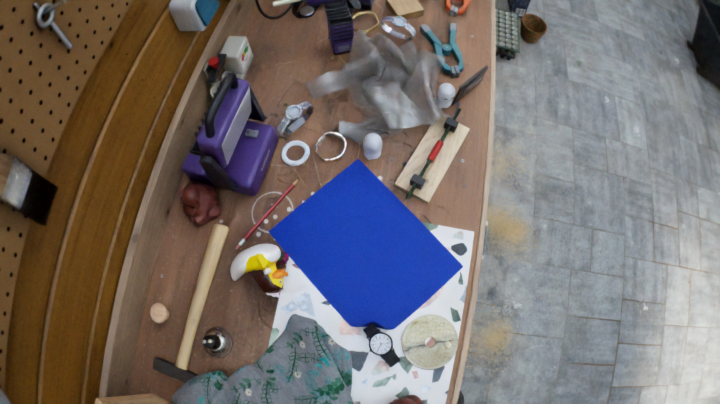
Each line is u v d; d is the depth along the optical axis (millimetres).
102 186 574
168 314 717
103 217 590
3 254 341
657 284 1580
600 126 1842
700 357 1437
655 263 1612
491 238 1679
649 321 1528
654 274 1596
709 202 1699
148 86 645
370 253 749
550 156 1790
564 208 1711
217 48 827
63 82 404
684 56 2041
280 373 681
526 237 1676
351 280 735
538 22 1950
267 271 675
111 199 606
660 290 1570
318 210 776
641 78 1951
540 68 1950
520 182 1753
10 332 370
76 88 434
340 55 890
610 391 1442
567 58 1978
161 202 742
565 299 1586
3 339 334
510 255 1654
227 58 814
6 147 326
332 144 820
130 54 565
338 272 740
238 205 785
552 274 1622
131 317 675
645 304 1555
